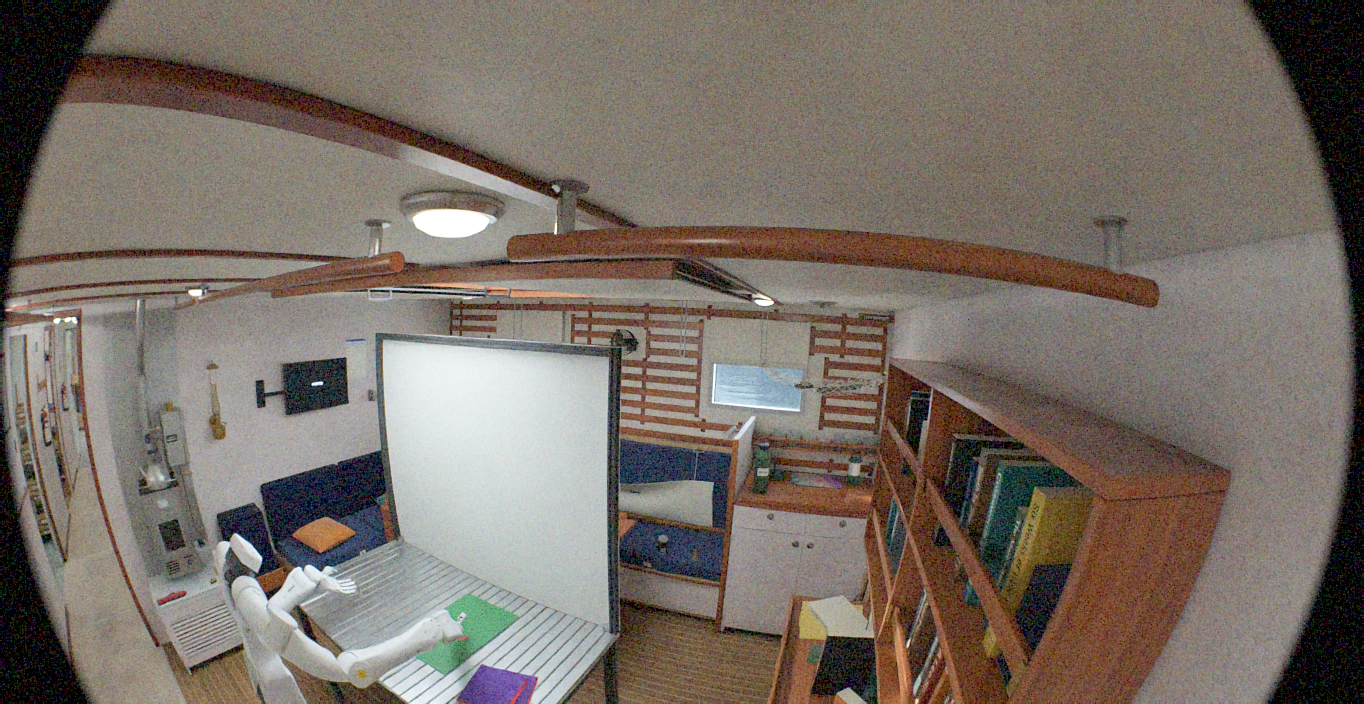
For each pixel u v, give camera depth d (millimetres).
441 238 682
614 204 490
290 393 2163
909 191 342
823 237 335
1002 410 477
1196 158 96
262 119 141
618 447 1461
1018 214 327
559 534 1589
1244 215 96
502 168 335
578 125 264
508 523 1673
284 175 260
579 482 1533
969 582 555
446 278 1070
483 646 1336
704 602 2649
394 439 1894
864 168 307
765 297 2068
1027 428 375
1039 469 497
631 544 2848
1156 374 306
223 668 1043
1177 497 180
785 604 2423
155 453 1102
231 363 1758
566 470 1547
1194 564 164
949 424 802
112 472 776
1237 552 110
